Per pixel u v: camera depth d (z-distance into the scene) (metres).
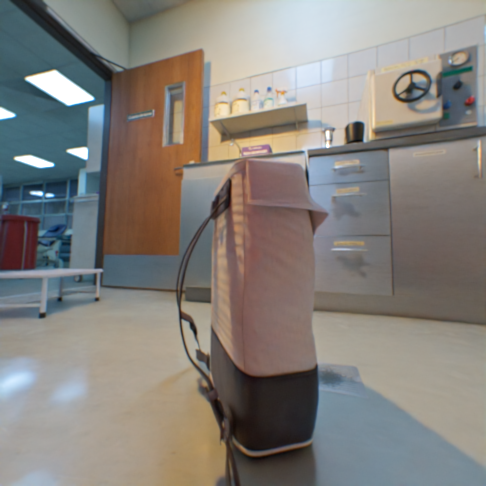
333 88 1.915
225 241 0.433
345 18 1.934
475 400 0.514
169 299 1.633
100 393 0.505
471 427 0.433
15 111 4.325
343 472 0.331
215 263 0.532
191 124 2.060
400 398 0.505
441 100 1.153
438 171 1.167
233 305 0.383
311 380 0.357
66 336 0.857
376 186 1.245
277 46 2.094
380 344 0.818
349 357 0.705
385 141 1.226
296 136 1.978
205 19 2.345
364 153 1.274
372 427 0.416
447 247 1.134
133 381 0.552
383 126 1.219
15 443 0.383
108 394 0.501
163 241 2.059
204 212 1.520
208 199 1.518
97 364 0.637
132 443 0.373
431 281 1.143
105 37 2.354
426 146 1.190
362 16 1.896
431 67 1.174
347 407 0.468
